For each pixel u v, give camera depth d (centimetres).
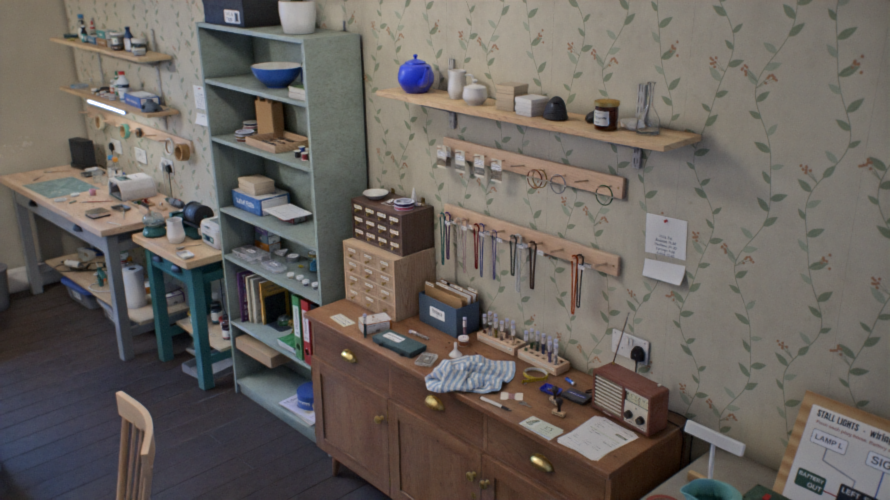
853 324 241.1
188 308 526.9
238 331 460.2
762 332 261.5
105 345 526.7
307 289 399.0
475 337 345.6
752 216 254.6
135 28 519.3
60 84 593.8
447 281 360.0
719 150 257.2
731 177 256.5
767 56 240.4
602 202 293.3
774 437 267.5
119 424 443.4
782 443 266.0
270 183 426.0
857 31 222.7
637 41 268.8
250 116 434.2
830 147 234.0
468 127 332.4
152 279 488.0
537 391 305.1
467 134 333.8
